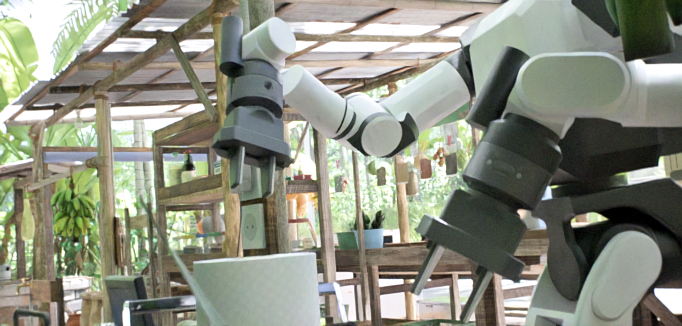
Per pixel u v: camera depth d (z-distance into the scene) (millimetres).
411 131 1328
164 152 4306
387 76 6189
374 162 6373
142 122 11242
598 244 1095
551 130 786
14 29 11432
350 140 1304
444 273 5499
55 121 5662
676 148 1124
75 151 6458
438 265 4863
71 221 4723
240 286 697
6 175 8126
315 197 7048
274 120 1134
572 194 1129
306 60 5265
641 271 1078
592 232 1120
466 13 4733
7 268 8242
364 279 4980
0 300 7610
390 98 1364
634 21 659
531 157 770
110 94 5729
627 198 1112
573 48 1031
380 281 7702
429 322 5145
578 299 1127
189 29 3561
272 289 700
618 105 747
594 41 1048
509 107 802
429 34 5049
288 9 3891
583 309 1061
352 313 7478
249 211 1425
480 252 778
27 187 6033
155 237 10831
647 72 768
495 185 771
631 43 667
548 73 764
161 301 974
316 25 4452
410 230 22298
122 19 3757
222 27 1177
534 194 779
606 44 1048
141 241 10439
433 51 5906
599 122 1064
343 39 4576
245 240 1440
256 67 1144
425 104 1339
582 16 1035
